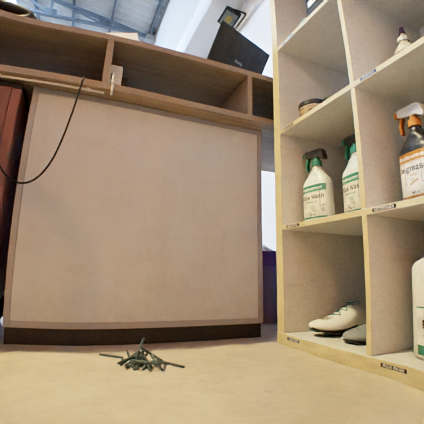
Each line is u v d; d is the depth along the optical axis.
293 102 1.225
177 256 1.085
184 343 1.025
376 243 0.777
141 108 1.128
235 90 1.344
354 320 0.980
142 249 1.044
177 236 1.097
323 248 1.153
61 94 1.030
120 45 1.090
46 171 0.976
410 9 0.984
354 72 0.865
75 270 0.958
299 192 1.157
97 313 0.959
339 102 0.939
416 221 0.854
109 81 1.116
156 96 1.085
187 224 1.119
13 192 1.034
